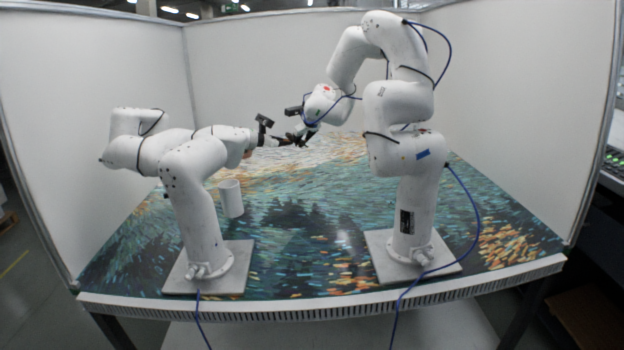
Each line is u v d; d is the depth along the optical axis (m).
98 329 1.257
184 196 0.569
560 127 0.658
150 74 1.163
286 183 1.151
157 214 0.962
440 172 0.584
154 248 0.776
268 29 1.550
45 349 1.048
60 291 1.485
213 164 0.624
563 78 0.619
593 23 0.473
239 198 0.922
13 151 0.451
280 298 0.603
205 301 0.597
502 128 0.949
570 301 1.044
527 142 0.815
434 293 0.581
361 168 1.245
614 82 0.442
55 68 0.593
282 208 0.971
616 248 0.669
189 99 1.643
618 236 0.665
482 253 0.673
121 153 0.603
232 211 0.917
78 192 0.693
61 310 1.334
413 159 0.559
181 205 0.579
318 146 1.552
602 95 0.494
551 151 0.705
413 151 0.557
